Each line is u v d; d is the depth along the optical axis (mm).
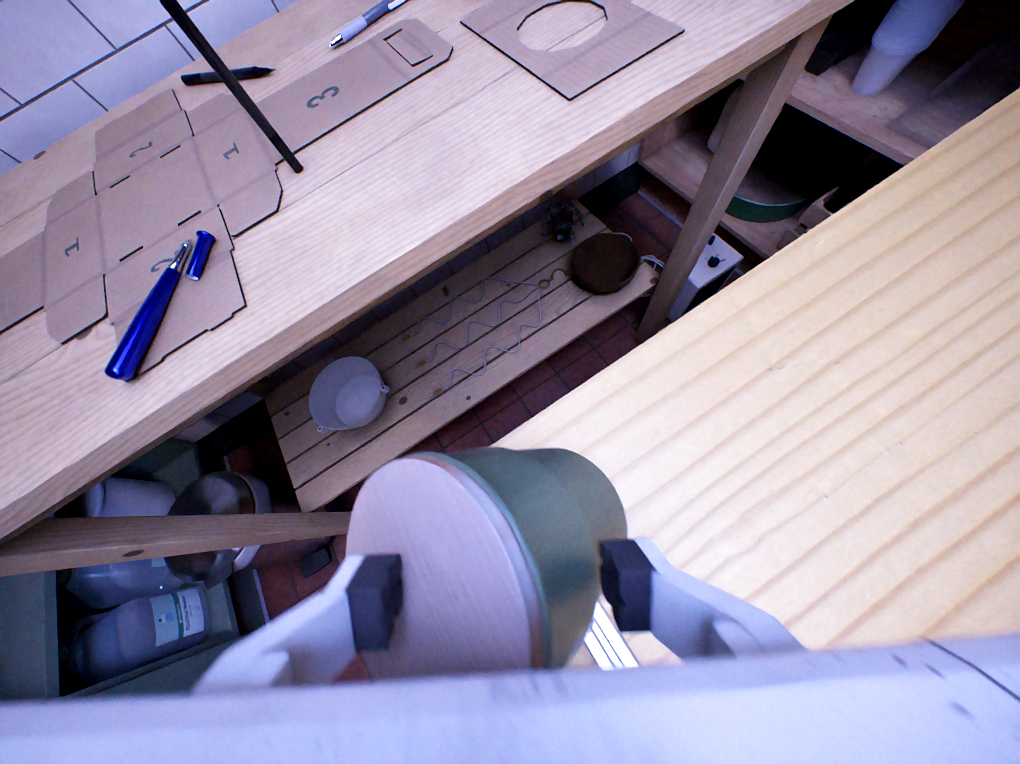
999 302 343
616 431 365
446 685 50
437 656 90
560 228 920
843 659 50
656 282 876
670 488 337
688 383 370
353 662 959
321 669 76
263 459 1236
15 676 587
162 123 426
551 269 945
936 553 284
